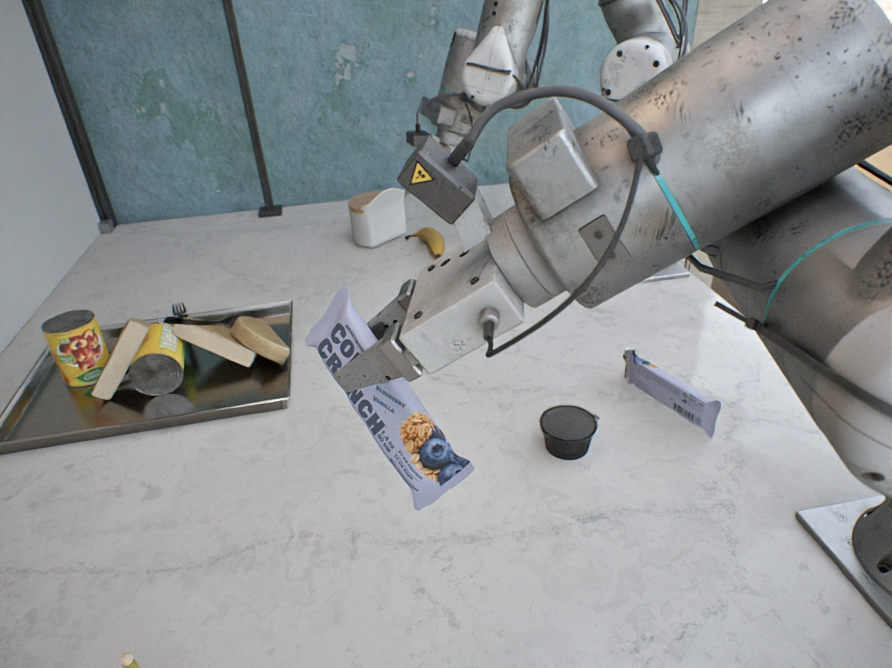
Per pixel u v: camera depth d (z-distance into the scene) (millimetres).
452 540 704
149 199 1702
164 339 983
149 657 601
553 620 613
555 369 982
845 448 261
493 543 697
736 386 921
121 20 1487
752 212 330
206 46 1548
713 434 834
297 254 1429
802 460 784
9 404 932
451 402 923
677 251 344
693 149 310
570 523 716
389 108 1707
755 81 298
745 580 641
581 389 934
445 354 379
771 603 617
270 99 1637
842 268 283
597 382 947
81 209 1518
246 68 1590
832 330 270
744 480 760
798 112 294
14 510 778
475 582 655
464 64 1116
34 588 676
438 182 355
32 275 1251
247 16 1534
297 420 904
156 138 1630
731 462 787
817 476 759
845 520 688
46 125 1397
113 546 721
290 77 1620
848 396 253
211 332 1008
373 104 1694
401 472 427
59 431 909
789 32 294
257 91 1621
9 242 1184
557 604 628
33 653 611
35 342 1140
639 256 340
